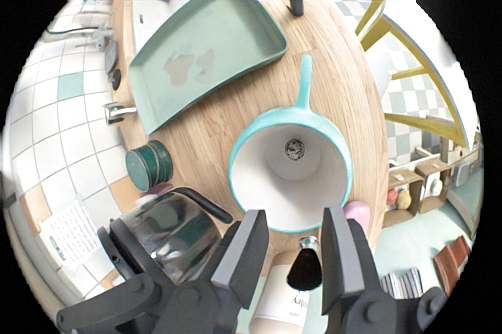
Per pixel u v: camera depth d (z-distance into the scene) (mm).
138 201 323
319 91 158
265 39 149
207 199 298
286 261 253
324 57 136
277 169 207
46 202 120
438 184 326
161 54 209
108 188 309
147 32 289
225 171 261
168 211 168
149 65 228
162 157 288
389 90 588
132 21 226
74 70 169
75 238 178
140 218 144
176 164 304
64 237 148
